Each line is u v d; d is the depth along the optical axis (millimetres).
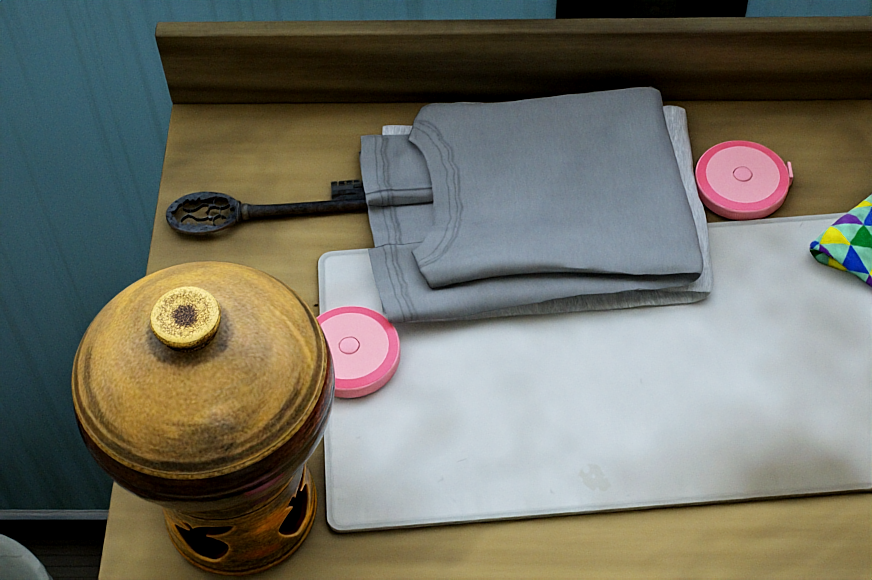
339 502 875
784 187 993
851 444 889
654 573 849
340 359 917
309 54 1021
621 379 919
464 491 877
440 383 921
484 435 899
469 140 1017
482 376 923
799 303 948
